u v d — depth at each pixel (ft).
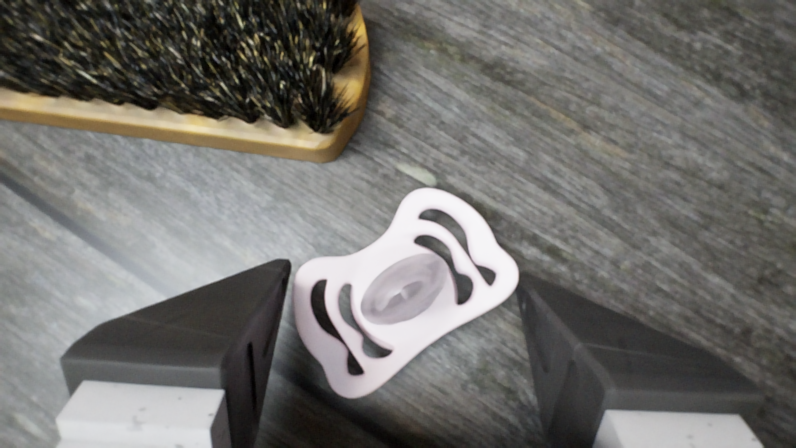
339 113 0.451
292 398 0.479
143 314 0.315
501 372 0.478
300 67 0.433
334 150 0.498
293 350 0.487
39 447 0.477
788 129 0.513
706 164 0.509
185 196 0.518
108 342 0.274
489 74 0.533
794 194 0.500
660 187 0.506
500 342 0.483
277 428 0.474
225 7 0.445
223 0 0.442
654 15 0.541
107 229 0.514
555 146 0.517
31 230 0.517
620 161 0.512
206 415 0.250
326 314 0.492
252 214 0.513
